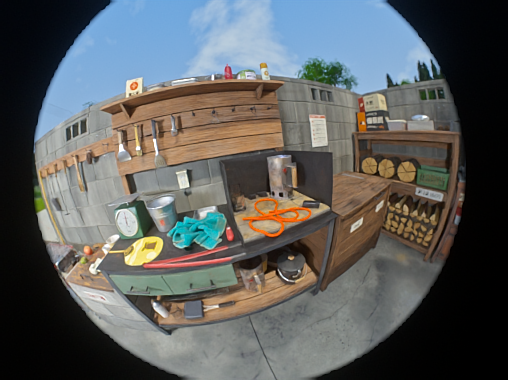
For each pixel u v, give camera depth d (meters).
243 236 0.562
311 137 1.216
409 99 0.785
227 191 0.741
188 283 0.463
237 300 0.714
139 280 0.393
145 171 0.854
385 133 0.979
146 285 0.405
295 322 0.598
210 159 0.987
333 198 0.843
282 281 0.810
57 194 0.530
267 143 1.014
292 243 1.262
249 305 0.667
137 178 0.840
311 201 0.706
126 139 0.716
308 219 0.630
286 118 1.114
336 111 1.281
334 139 1.314
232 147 0.944
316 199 0.784
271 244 0.543
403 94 0.837
